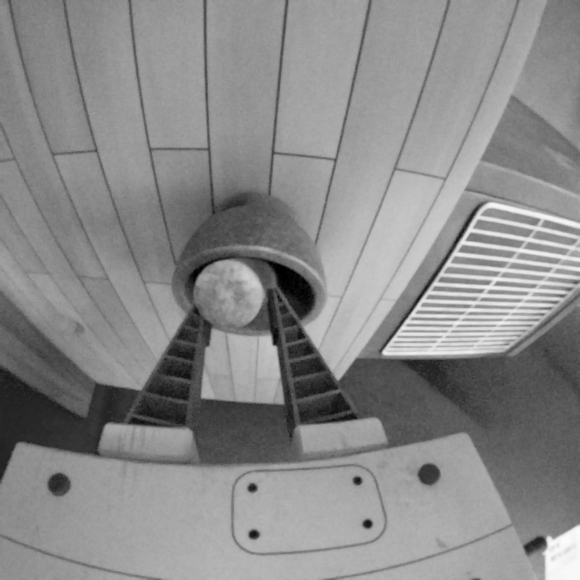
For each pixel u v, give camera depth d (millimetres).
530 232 329
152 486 58
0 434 329
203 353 130
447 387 842
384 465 67
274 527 53
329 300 325
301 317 213
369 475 65
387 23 121
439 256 379
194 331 129
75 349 482
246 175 207
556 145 392
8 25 101
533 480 640
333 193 216
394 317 504
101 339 435
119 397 752
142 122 172
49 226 244
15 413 375
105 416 714
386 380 851
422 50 130
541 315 498
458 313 491
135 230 250
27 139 171
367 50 134
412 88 149
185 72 147
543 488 618
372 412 790
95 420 658
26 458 56
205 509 56
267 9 120
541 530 532
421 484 61
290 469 66
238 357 454
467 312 484
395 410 795
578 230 313
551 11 515
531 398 816
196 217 238
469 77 136
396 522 53
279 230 170
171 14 119
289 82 153
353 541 50
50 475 54
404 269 280
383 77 146
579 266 372
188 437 82
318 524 54
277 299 162
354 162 194
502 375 871
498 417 779
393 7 113
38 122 162
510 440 730
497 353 640
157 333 404
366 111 165
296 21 125
